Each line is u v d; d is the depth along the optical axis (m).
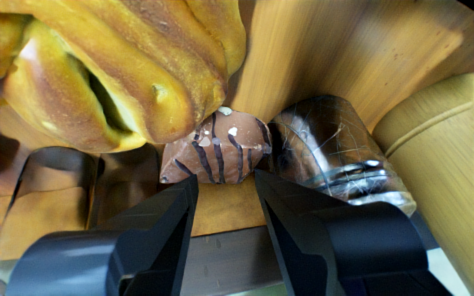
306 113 0.152
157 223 0.069
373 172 0.124
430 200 0.162
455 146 0.151
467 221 0.142
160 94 0.085
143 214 0.075
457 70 0.165
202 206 0.200
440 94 0.165
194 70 0.075
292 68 0.134
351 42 0.127
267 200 0.099
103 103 0.095
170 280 0.080
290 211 0.071
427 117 0.165
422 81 0.167
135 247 0.056
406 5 0.115
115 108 0.092
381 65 0.146
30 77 0.061
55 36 0.061
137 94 0.075
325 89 0.155
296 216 0.066
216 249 0.180
